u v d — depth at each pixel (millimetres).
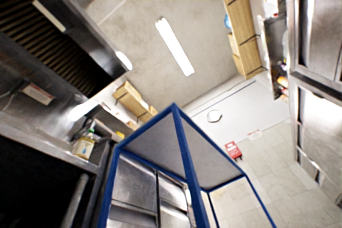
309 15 549
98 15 2143
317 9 504
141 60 2889
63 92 1588
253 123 2400
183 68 3063
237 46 2147
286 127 2084
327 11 478
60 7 1513
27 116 1167
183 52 2920
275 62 1722
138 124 2704
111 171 718
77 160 628
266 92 2647
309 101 798
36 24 1457
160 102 3607
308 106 830
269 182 1789
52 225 652
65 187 753
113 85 2628
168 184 1194
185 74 3233
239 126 2506
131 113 2684
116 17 2388
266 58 1790
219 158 1130
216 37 2838
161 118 739
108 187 654
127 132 1982
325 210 1414
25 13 1404
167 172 1097
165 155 990
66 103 1550
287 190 1653
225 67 3281
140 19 2457
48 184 712
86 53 1810
